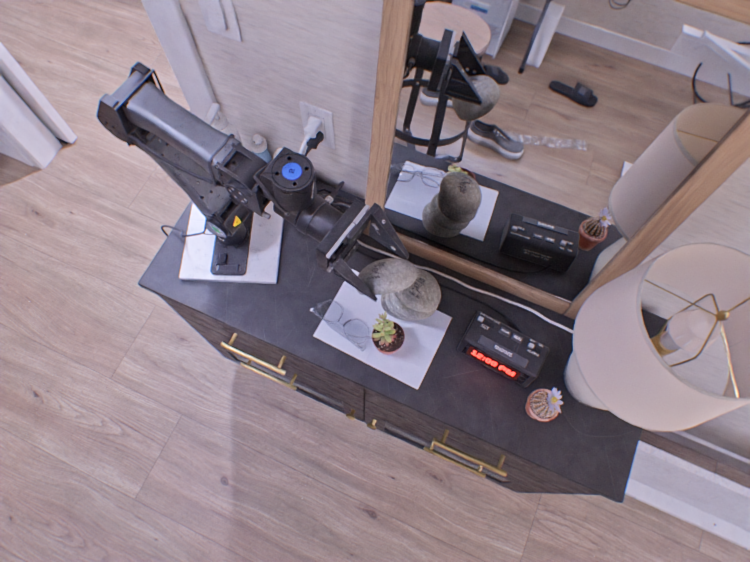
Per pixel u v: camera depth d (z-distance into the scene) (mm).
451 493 1739
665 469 1458
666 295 1065
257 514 1715
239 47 950
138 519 1708
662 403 703
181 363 1896
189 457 1779
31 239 2076
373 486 1747
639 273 713
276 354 1233
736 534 1664
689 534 1692
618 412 788
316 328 1094
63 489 1741
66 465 1768
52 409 1836
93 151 2227
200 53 1016
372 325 1022
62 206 2130
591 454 1003
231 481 1752
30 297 1987
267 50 925
